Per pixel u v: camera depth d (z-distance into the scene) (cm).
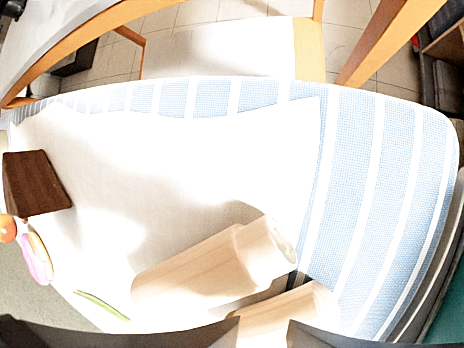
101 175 15.9
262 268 8.6
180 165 13.4
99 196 16.2
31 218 24.0
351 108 10.2
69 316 29.1
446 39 38.8
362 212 10.6
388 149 9.8
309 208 11.5
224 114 12.3
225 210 12.8
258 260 8.6
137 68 115.7
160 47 74.5
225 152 12.4
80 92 16.3
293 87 11.0
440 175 8.8
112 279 17.5
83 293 19.8
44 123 18.9
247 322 10.1
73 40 15.4
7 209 13.4
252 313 10.6
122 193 15.3
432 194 9.1
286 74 62.8
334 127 10.6
